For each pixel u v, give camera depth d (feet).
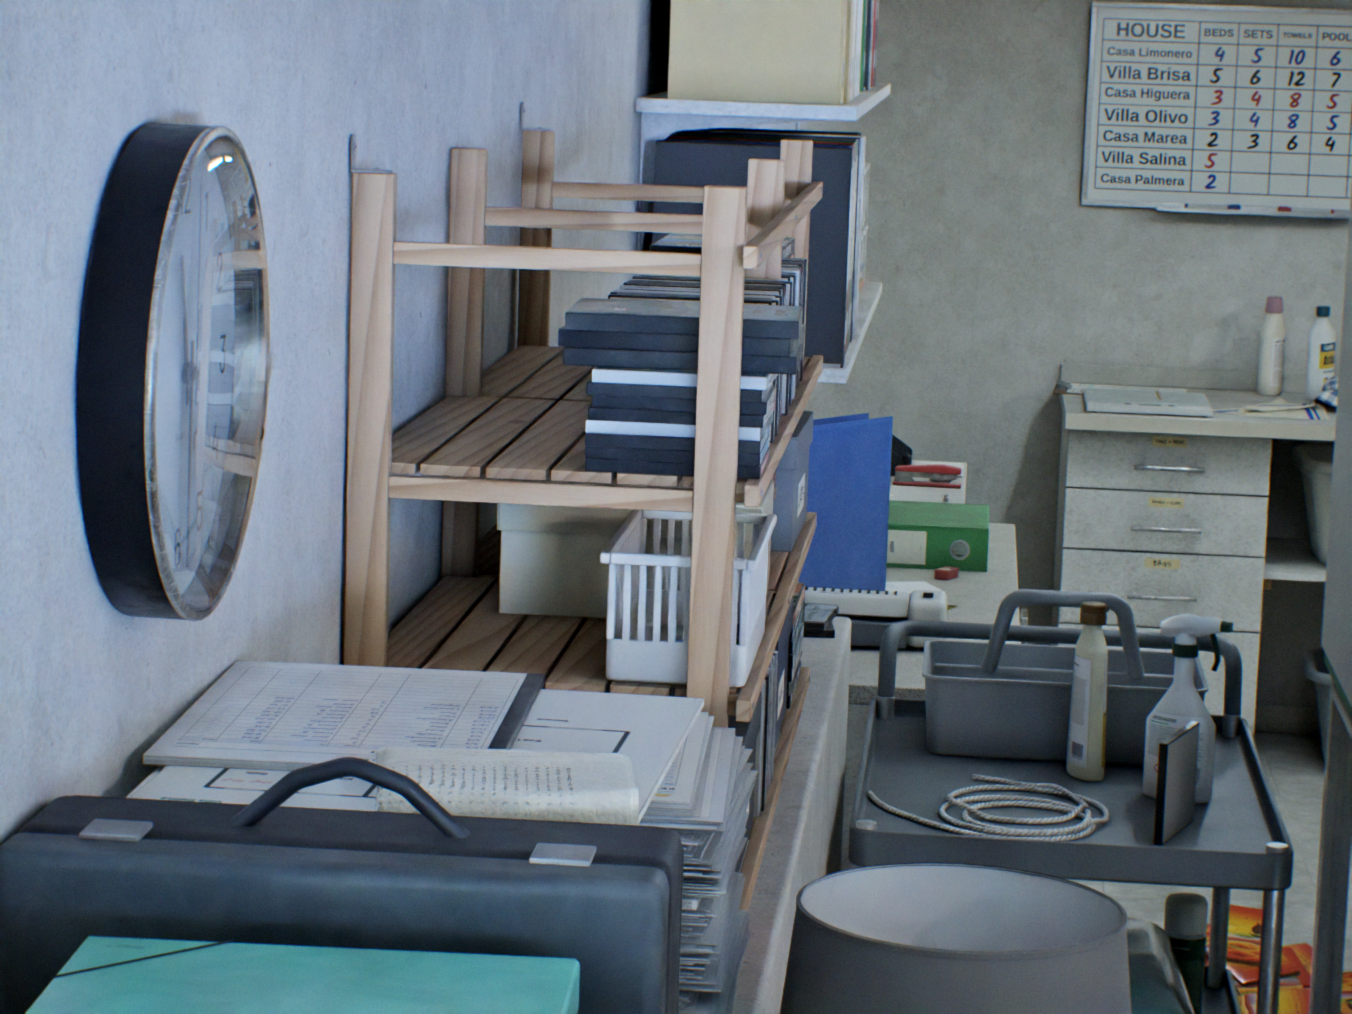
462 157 10.066
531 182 11.637
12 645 5.713
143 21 6.395
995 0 27.275
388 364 8.586
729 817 7.953
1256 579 25.830
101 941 5.380
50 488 5.903
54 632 5.974
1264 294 27.438
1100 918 7.999
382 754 6.357
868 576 17.555
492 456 8.865
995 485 27.891
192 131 6.326
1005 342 27.699
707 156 15.440
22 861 5.566
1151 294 27.524
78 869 5.557
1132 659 14.386
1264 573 25.978
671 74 15.430
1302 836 24.437
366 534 8.661
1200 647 15.070
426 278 9.817
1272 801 13.233
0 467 5.592
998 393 27.770
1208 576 25.861
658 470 8.624
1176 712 13.443
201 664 7.144
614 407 8.621
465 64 10.357
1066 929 8.118
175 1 6.639
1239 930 20.298
